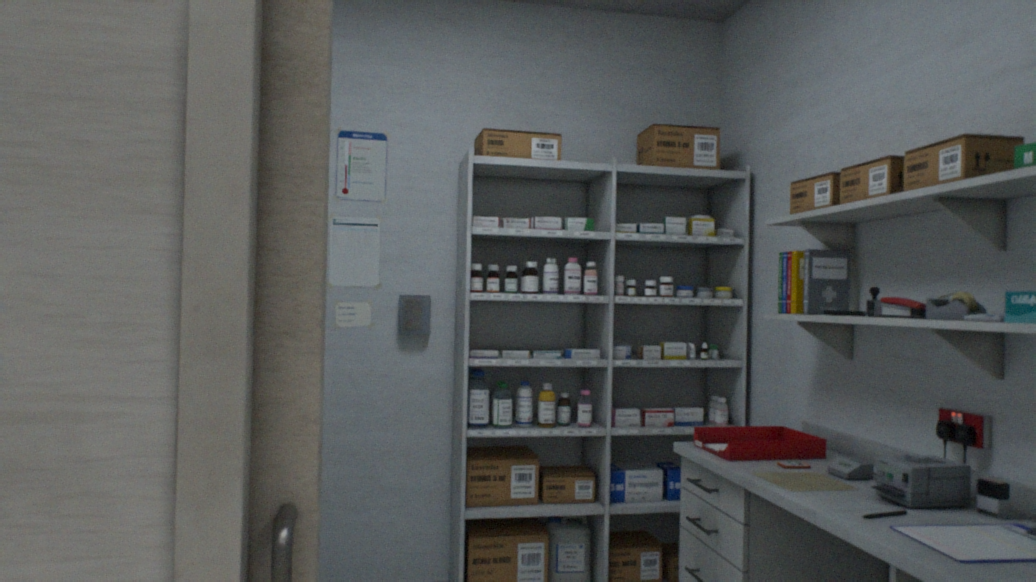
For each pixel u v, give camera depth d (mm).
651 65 3382
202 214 557
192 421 555
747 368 3140
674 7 3290
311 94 621
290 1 618
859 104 2445
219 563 558
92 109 552
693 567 2490
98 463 552
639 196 3357
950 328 1721
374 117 3147
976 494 1910
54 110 547
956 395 2006
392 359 3156
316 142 621
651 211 3368
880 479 1905
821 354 2620
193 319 555
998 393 1871
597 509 2948
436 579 3186
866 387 2375
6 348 540
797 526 2192
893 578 1563
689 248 3401
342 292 3119
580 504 2997
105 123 554
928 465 1818
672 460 3381
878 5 2363
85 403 550
